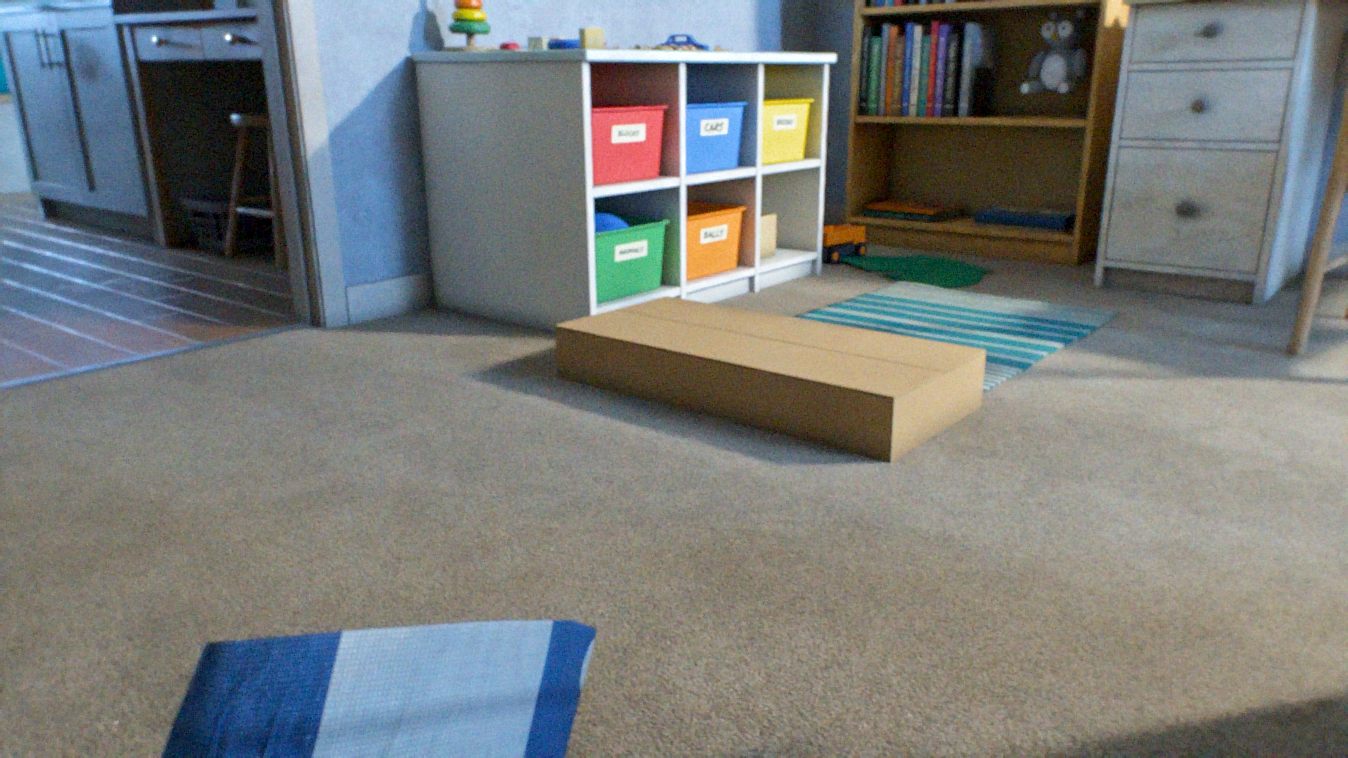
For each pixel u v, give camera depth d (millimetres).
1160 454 1555
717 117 2488
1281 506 1371
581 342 1895
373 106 2352
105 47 3397
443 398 1837
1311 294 2056
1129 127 2610
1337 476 1471
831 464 1518
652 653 1026
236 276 2954
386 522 1330
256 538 1288
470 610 1110
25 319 2442
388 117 2388
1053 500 1389
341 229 2343
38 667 1017
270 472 1500
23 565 1226
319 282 2323
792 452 1567
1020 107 3312
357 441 1624
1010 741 892
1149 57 2546
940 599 1129
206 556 1242
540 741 274
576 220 2179
